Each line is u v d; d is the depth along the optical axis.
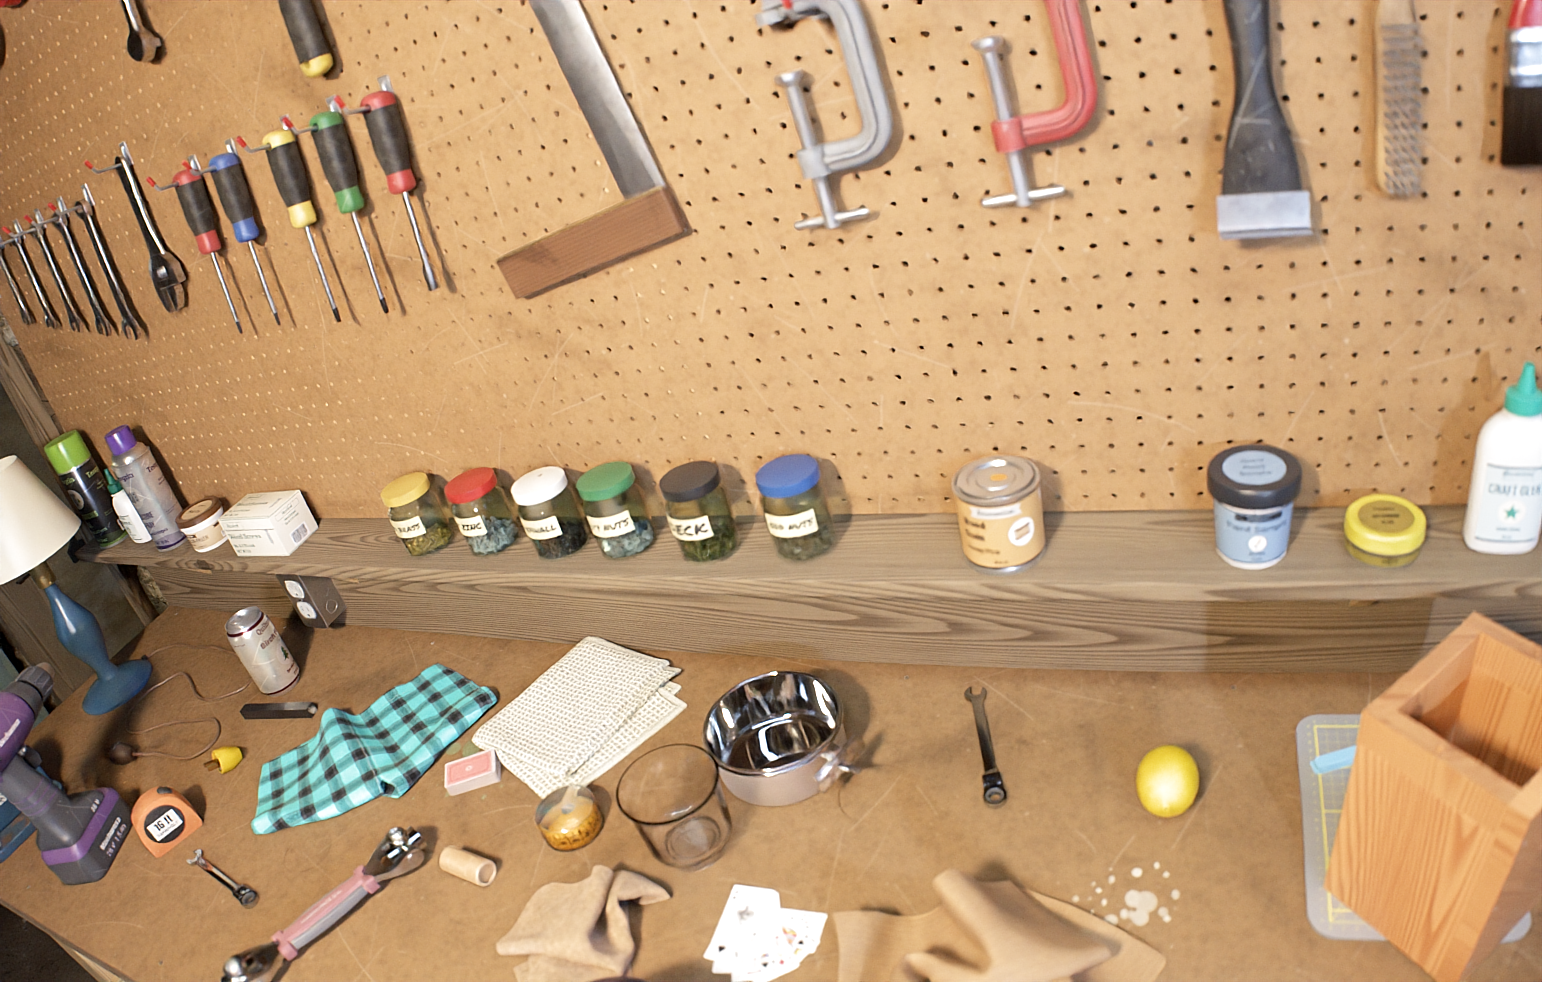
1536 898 0.553
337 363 1.054
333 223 0.936
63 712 1.326
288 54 0.837
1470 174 0.559
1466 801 0.479
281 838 0.975
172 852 0.985
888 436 0.853
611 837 0.887
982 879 0.748
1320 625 0.803
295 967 0.808
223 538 1.251
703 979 0.726
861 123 0.705
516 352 0.947
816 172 0.707
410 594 1.249
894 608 0.966
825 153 0.702
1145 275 0.693
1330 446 0.709
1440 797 0.499
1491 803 0.460
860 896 0.764
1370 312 0.641
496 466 1.047
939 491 0.867
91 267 1.129
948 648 0.972
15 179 1.088
